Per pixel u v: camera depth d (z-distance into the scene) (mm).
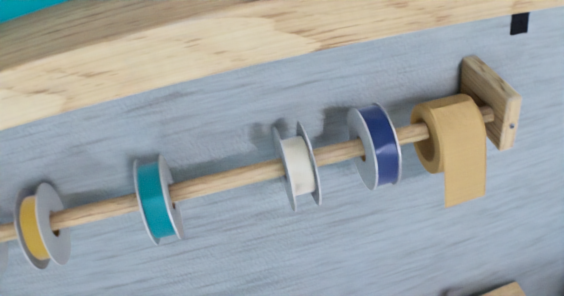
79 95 157
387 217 598
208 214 525
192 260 560
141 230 516
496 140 458
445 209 619
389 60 470
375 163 409
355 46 453
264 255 583
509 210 660
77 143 438
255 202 531
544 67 525
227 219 536
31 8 184
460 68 496
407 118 517
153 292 577
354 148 433
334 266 627
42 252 386
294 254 595
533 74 527
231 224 541
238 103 457
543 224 709
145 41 153
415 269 679
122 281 554
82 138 436
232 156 490
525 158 605
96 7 176
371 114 423
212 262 569
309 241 588
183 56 160
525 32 485
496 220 665
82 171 456
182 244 542
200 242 546
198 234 538
